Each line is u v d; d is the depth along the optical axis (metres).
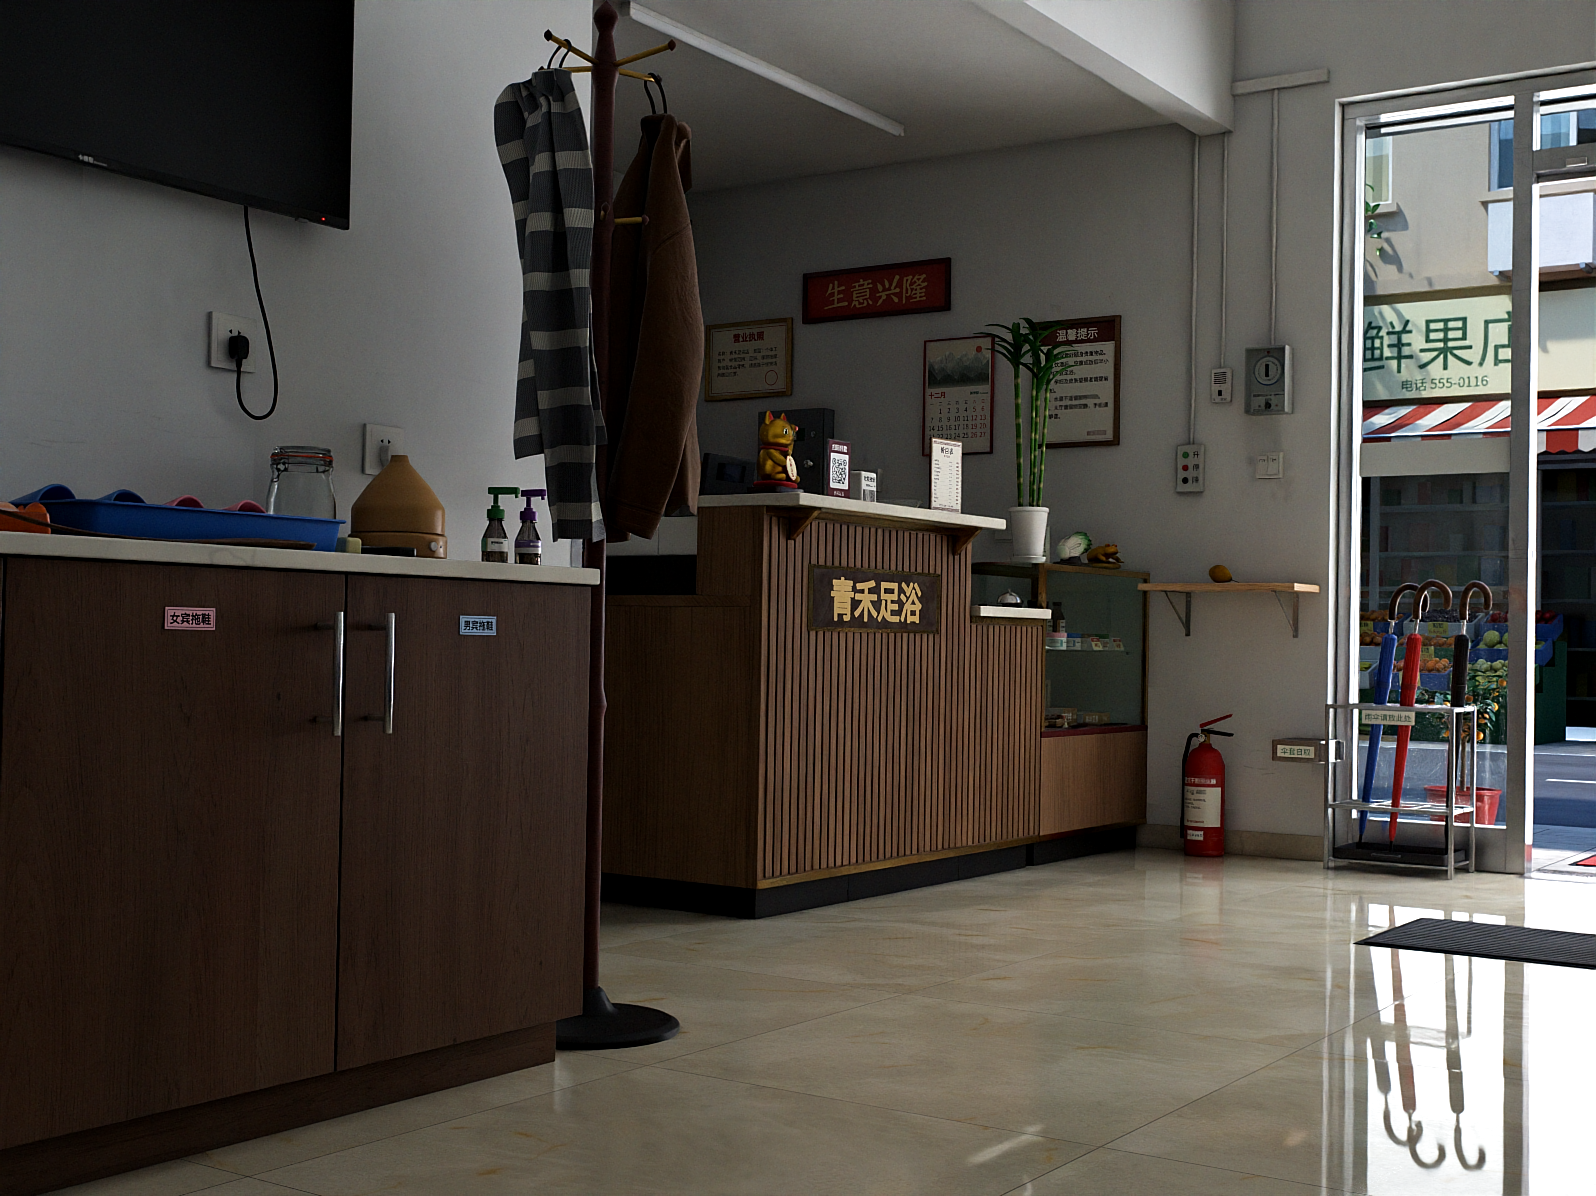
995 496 6.898
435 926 2.776
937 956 4.171
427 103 3.314
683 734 4.771
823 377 7.334
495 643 2.878
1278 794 6.275
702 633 4.746
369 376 3.205
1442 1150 2.624
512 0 3.491
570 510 3.326
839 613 4.917
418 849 2.747
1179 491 6.463
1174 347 6.522
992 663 5.611
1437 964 4.184
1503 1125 2.769
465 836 2.827
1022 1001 3.663
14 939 2.213
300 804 2.566
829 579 4.877
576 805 3.034
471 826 2.837
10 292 2.652
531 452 3.234
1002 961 4.120
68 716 2.271
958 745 5.444
